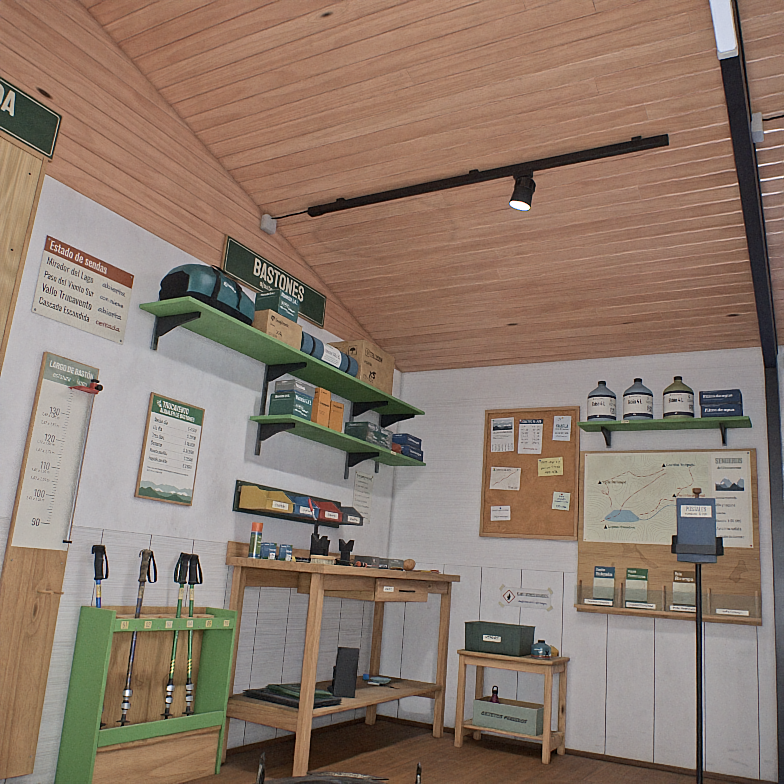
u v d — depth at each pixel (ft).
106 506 9.377
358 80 9.669
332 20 8.939
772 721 11.432
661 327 13.079
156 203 10.411
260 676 11.766
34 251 8.668
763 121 8.926
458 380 15.767
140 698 9.595
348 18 8.870
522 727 12.448
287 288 12.899
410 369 16.303
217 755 10.026
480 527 14.613
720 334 12.900
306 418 11.899
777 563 11.412
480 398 15.406
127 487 9.690
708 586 12.349
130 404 9.816
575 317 13.348
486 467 14.905
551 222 11.306
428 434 15.788
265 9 8.981
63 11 9.163
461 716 12.874
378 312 14.535
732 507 12.479
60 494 8.716
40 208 8.766
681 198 10.322
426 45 8.989
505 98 9.453
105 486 9.383
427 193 11.302
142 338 10.061
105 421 9.443
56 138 8.936
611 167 10.099
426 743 12.883
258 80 10.000
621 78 8.832
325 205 11.915
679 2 7.841
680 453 13.124
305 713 10.005
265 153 11.235
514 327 14.032
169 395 10.436
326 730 13.171
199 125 10.978
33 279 8.639
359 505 14.640
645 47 8.402
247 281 11.970
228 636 10.443
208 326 10.531
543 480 14.258
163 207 10.525
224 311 10.389
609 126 9.499
